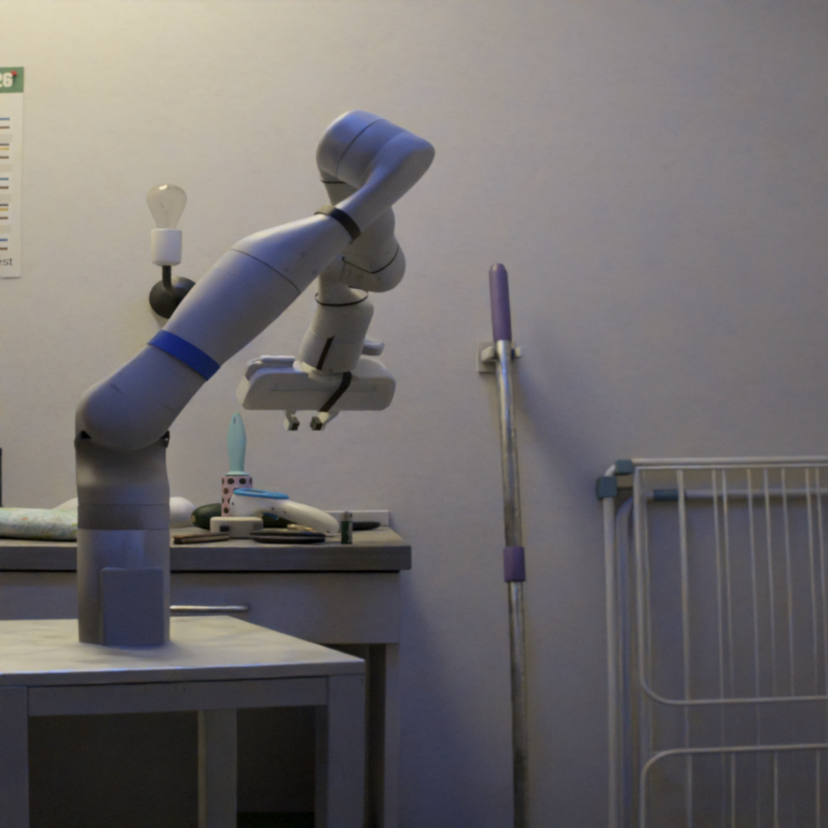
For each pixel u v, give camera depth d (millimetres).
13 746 1460
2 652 1609
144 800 2605
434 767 2584
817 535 2581
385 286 2049
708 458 2576
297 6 2706
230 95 2699
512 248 2650
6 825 1452
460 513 2618
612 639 2505
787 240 2626
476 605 2603
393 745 2103
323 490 2634
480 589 2605
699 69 2659
